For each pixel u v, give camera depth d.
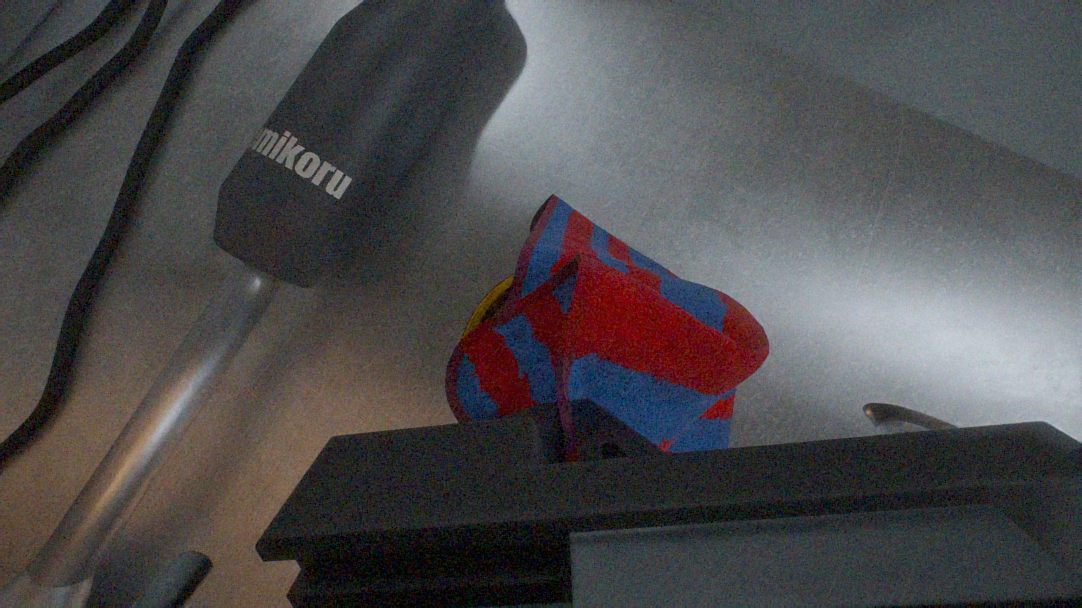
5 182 0.232
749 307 0.212
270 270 0.173
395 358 0.213
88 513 0.165
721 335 0.099
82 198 0.233
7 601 0.158
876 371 0.205
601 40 0.239
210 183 0.232
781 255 0.216
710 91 0.232
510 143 0.231
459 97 0.236
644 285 0.102
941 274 0.211
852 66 1.209
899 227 0.216
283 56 0.244
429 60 0.187
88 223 0.231
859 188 0.220
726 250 0.217
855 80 1.201
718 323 0.122
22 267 0.228
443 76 0.196
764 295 0.212
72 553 0.164
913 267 0.212
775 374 0.206
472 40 0.213
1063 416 0.198
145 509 0.205
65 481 0.208
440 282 0.219
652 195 0.223
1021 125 1.163
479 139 0.232
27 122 0.243
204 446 0.209
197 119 0.239
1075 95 1.173
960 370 0.203
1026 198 0.216
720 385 0.106
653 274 0.133
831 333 0.208
